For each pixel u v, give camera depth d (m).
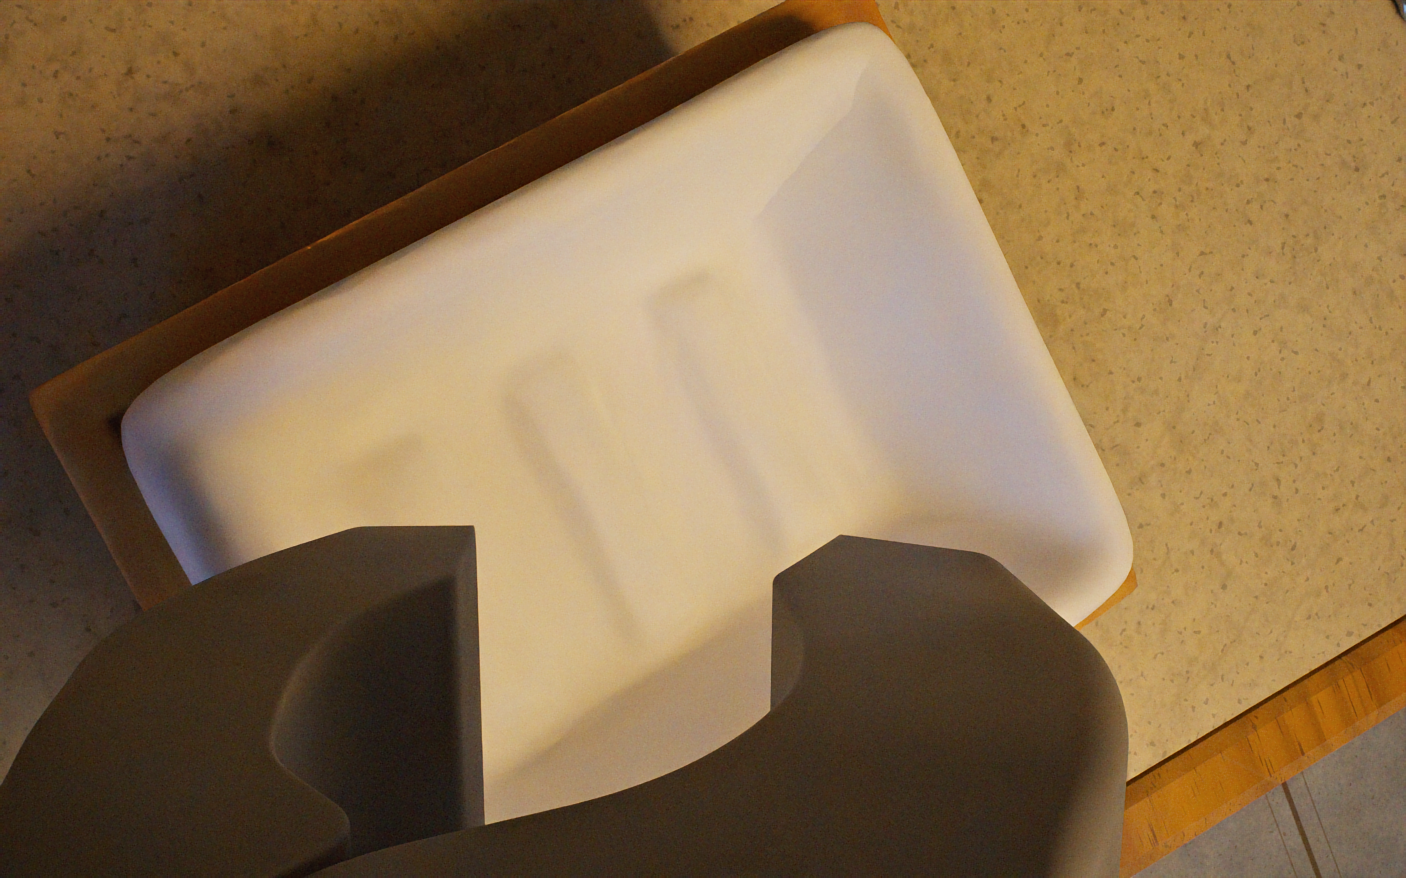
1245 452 0.389
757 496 0.322
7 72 0.304
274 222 0.319
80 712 0.164
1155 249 0.382
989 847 0.148
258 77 0.319
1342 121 0.399
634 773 0.303
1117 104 0.379
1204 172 0.386
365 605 0.188
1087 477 0.316
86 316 0.308
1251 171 0.390
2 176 0.304
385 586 0.195
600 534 0.312
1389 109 0.403
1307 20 0.396
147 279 0.312
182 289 0.314
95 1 0.309
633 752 0.306
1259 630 0.389
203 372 0.266
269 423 0.281
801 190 0.318
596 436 0.311
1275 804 1.525
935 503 0.329
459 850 0.147
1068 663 0.178
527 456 0.310
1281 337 0.392
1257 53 0.392
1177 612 0.382
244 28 0.318
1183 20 0.385
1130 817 0.377
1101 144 0.378
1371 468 0.400
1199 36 0.386
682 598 0.317
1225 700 0.386
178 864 0.145
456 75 0.331
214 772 0.156
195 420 0.266
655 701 0.314
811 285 0.325
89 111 0.309
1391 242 0.403
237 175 0.317
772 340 0.326
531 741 0.309
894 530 0.332
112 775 0.156
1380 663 0.400
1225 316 0.388
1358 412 0.399
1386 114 0.403
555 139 0.297
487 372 0.308
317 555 0.209
